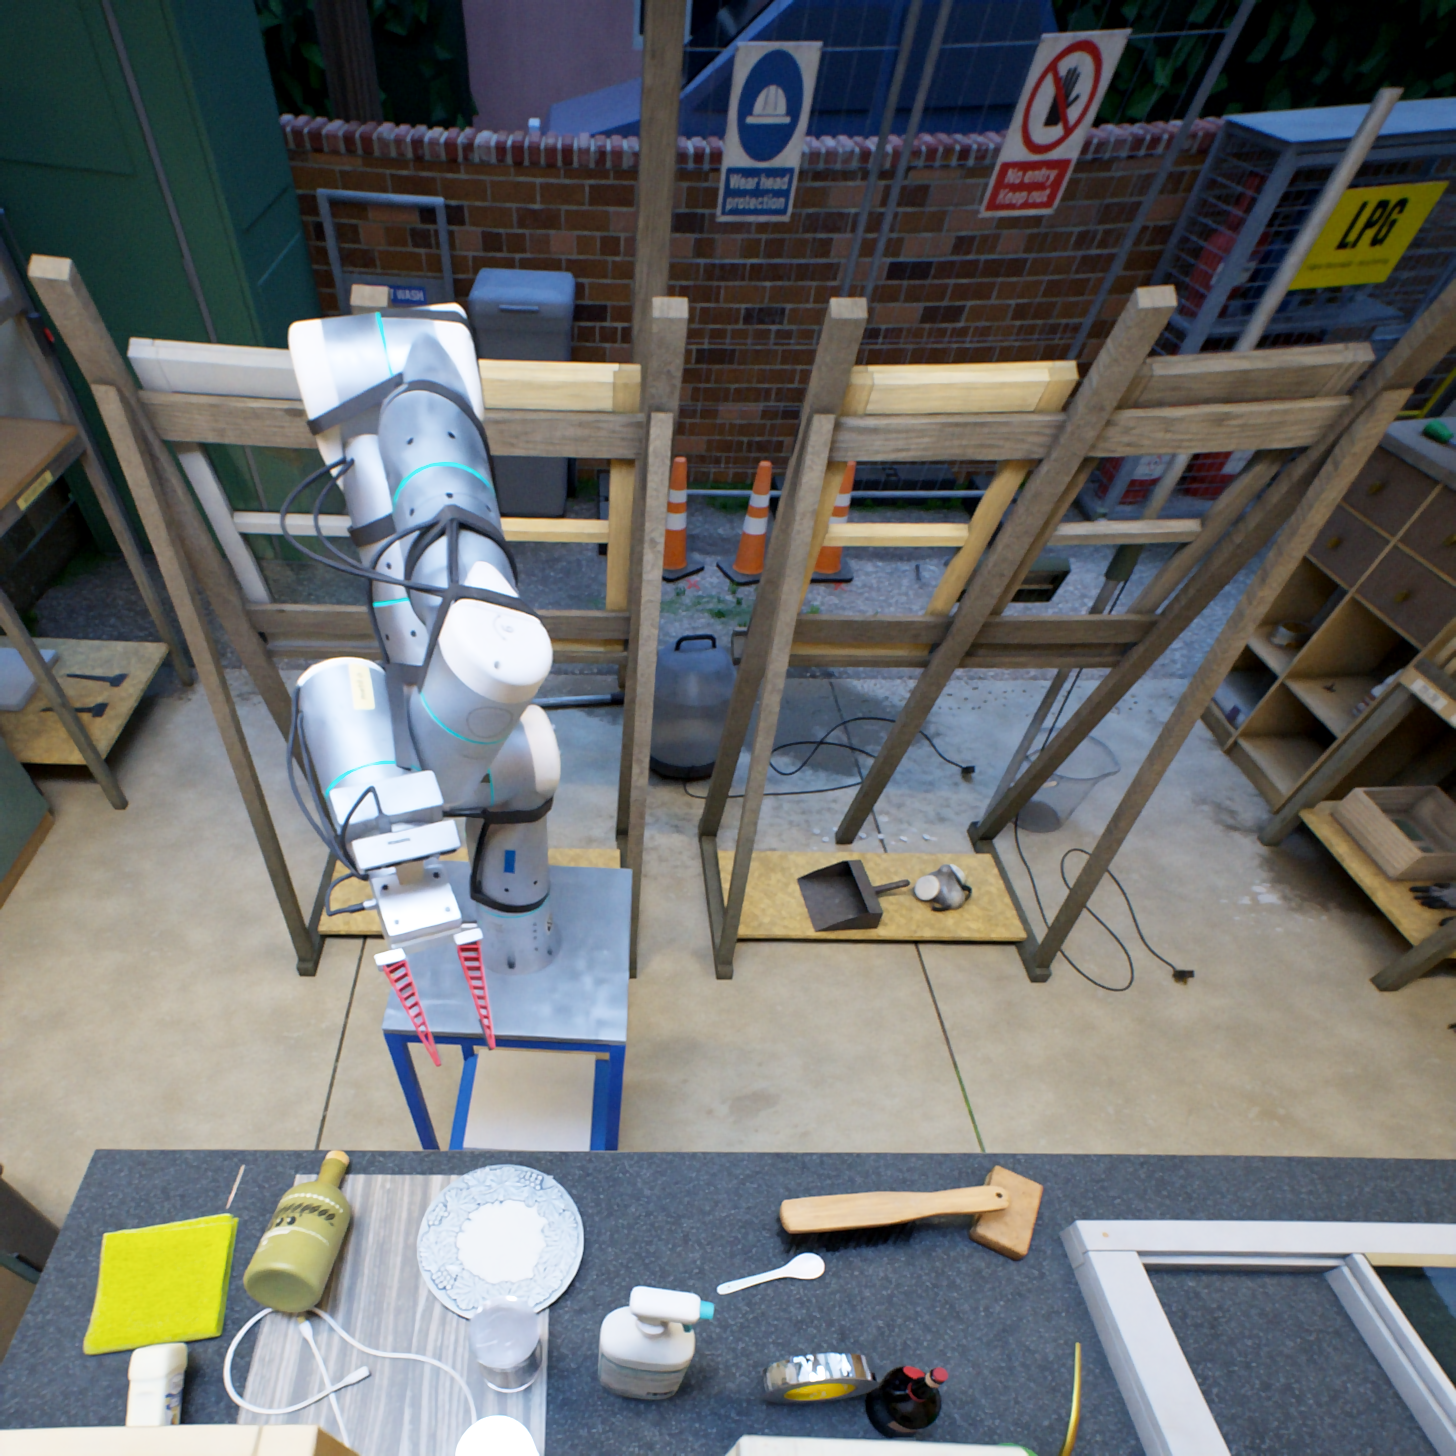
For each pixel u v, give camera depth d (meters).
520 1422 0.881
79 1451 0.216
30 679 2.985
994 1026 2.373
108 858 2.727
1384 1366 0.940
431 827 0.675
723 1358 0.928
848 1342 0.942
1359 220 3.555
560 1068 1.865
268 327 3.437
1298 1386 0.927
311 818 0.744
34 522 3.729
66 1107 2.148
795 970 2.487
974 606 1.866
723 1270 0.990
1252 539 1.733
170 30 2.816
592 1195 1.046
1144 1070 2.289
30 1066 2.223
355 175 3.812
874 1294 0.976
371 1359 0.917
